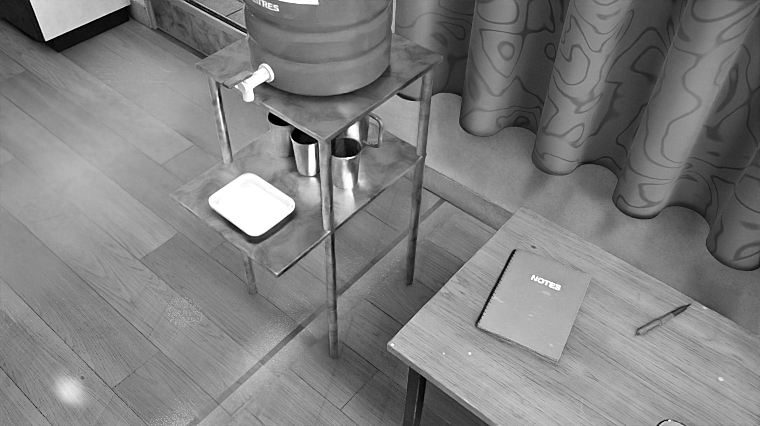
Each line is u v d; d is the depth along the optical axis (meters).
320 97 1.197
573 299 1.216
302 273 1.830
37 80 2.424
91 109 2.313
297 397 1.571
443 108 1.832
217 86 1.297
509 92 1.492
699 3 1.059
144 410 1.540
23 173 2.082
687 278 1.601
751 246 1.237
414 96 1.628
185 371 1.612
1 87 2.390
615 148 1.436
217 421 1.525
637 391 1.102
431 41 1.524
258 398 1.567
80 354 1.639
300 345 1.670
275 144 1.437
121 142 2.195
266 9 1.082
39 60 2.513
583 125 1.364
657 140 1.237
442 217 1.991
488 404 1.080
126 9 2.689
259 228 1.305
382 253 1.888
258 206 1.347
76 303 1.744
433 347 1.152
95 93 2.378
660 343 1.168
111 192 2.033
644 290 1.249
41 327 1.690
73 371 1.606
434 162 1.984
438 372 1.118
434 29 1.505
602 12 1.176
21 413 1.528
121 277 1.807
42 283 1.787
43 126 2.245
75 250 1.869
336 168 1.345
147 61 2.525
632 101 1.346
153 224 1.945
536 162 1.473
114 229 1.928
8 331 1.680
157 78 2.450
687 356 1.151
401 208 2.013
